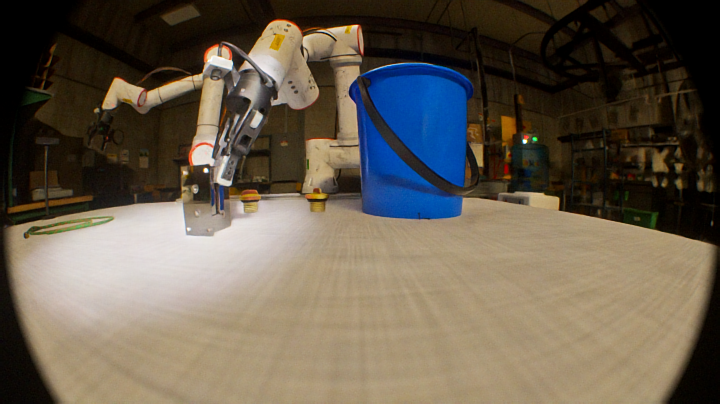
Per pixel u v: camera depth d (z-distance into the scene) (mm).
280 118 4209
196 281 124
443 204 386
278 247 213
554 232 254
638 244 155
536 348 63
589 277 110
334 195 872
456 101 362
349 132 795
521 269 143
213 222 265
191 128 4055
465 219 378
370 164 415
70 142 1459
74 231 220
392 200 395
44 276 65
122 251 161
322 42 621
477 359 65
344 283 137
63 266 93
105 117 500
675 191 1517
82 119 1784
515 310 93
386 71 353
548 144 4686
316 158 852
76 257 119
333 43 621
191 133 4072
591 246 176
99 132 501
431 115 352
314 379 61
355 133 795
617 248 156
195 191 239
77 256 122
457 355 69
